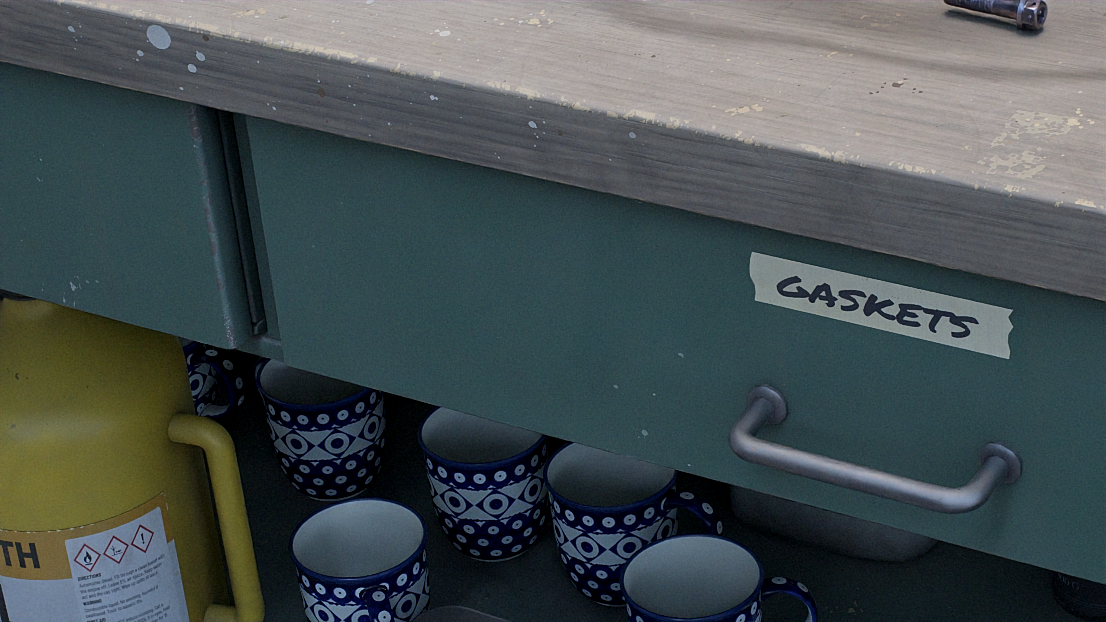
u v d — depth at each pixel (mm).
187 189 1259
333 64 1156
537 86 1113
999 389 1077
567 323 1178
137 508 1730
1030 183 1015
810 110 1076
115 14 1208
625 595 1763
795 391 1131
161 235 1283
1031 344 1059
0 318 1720
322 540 1874
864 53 1113
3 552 1732
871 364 1104
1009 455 1086
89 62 1231
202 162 1248
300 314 1261
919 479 1120
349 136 1173
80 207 1303
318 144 1202
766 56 1118
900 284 1077
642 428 1185
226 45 1182
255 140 1221
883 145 1048
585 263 1156
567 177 1120
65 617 1750
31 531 1717
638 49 1132
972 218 1027
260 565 1982
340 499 2040
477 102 1125
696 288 1131
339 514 1875
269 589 1958
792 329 1116
